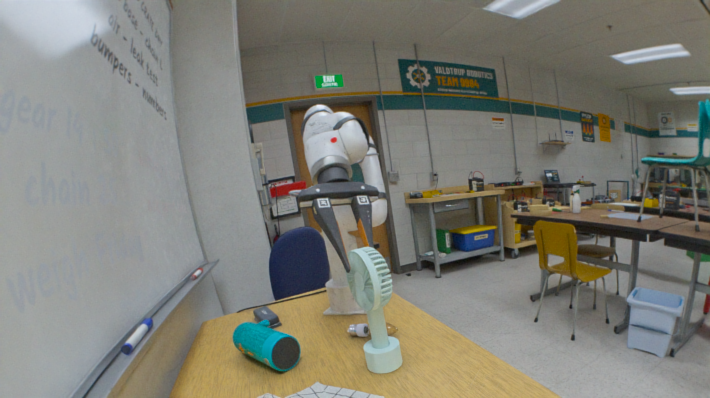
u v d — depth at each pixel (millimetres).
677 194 2046
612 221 1697
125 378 309
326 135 523
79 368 272
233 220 1277
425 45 3069
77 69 243
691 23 1514
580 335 1904
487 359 518
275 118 2738
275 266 1296
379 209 747
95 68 304
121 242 463
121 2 310
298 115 2911
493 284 3063
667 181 5135
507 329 2146
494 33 2785
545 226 1799
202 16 876
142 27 489
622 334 1814
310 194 489
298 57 2596
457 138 3640
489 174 3992
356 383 505
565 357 1707
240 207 1273
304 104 2801
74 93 256
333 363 575
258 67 2472
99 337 338
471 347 563
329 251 768
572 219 1874
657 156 5442
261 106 2636
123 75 440
